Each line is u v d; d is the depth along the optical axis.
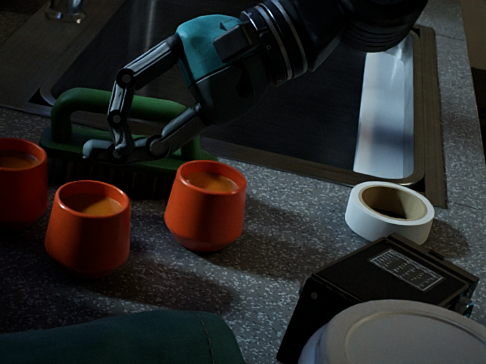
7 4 1.327
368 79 1.428
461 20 1.619
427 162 1.119
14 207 0.837
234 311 0.818
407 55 1.495
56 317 0.769
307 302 0.681
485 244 0.986
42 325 0.757
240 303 0.829
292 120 1.603
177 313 0.657
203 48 0.731
